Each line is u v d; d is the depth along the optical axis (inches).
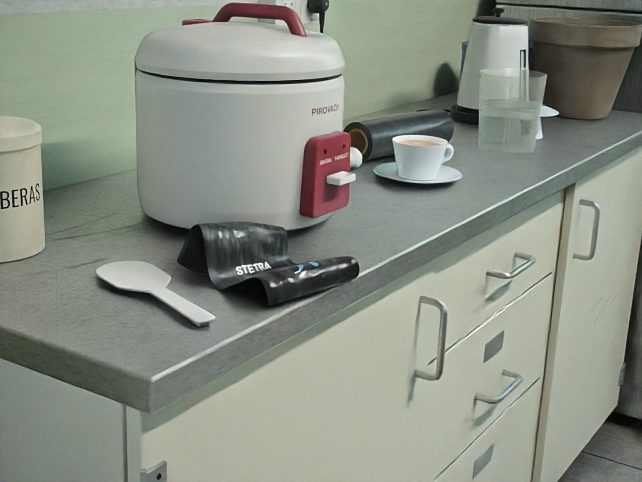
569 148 72.19
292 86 44.41
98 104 56.78
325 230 48.73
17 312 36.53
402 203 54.54
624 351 95.74
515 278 65.51
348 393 45.87
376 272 43.76
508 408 69.83
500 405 67.99
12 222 41.65
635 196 87.27
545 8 95.17
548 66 84.19
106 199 52.88
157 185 46.40
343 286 41.35
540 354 73.90
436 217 51.94
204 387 35.72
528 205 59.79
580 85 83.24
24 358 34.82
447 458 60.97
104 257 43.24
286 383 40.75
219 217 45.39
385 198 55.49
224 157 44.49
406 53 88.55
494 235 60.50
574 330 78.27
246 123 44.05
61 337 34.41
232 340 34.99
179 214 46.00
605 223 80.14
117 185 55.99
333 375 44.22
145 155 46.81
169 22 60.64
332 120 46.89
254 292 38.49
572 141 74.99
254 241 41.91
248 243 41.62
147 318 36.45
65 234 46.36
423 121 67.35
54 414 35.26
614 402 96.31
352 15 79.21
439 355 50.91
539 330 72.49
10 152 40.80
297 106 44.72
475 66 79.96
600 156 71.44
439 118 68.77
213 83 43.69
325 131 46.48
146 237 46.40
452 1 94.68
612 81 83.60
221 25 46.51
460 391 60.66
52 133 54.20
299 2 69.52
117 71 57.59
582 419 86.33
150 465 33.84
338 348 44.14
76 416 34.59
